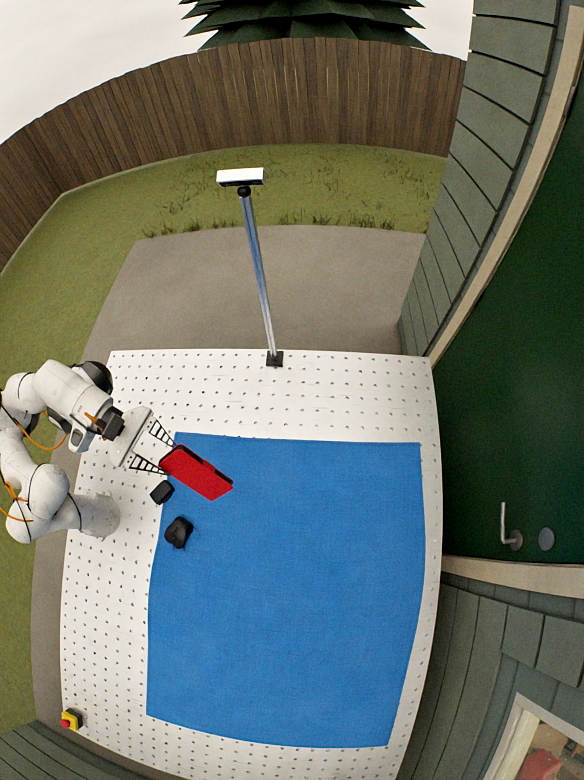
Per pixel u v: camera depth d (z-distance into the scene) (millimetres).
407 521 811
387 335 2053
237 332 2213
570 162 296
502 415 779
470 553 849
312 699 619
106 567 856
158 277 2598
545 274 520
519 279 645
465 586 819
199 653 719
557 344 509
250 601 778
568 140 267
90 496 862
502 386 784
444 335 1237
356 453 917
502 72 333
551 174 379
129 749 539
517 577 542
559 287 474
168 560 851
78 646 734
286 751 533
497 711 363
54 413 524
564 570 377
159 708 631
